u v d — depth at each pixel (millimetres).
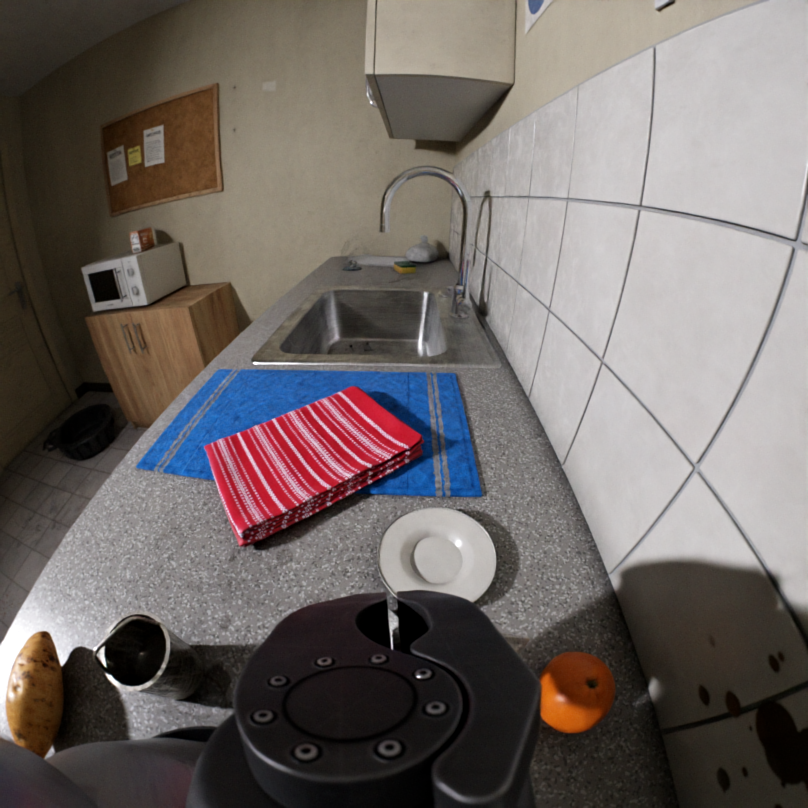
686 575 153
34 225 1248
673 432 189
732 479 132
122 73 890
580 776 107
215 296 1472
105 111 988
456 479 355
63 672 116
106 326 1277
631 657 177
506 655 56
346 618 84
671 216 178
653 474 208
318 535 291
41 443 1420
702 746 79
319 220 1464
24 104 766
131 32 761
